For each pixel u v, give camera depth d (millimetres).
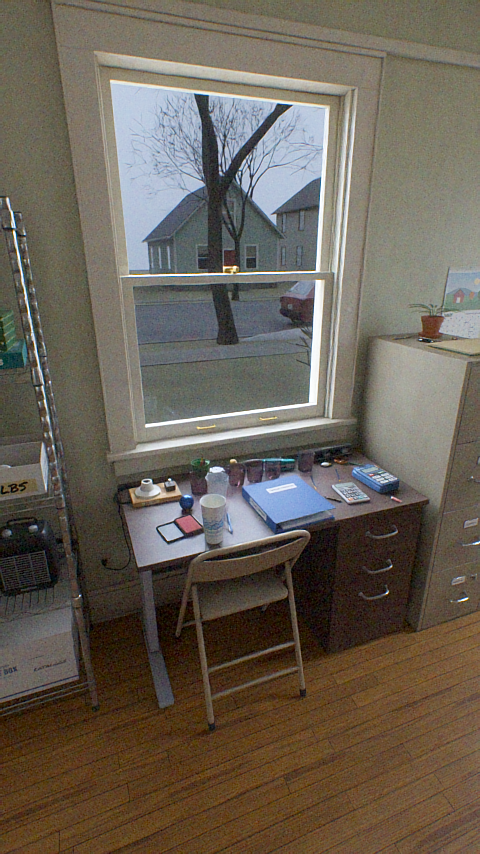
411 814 1438
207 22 1495
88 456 1897
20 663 1602
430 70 1845
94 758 1600
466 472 1838
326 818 1427
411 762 1581
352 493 1833
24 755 1614
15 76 1394
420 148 1947
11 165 1464
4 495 1380
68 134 1471
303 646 2041
